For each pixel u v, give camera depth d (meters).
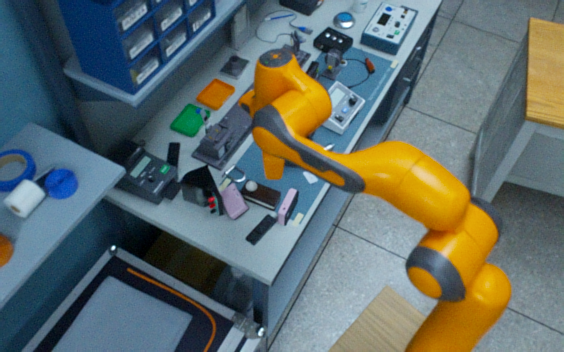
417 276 0.893
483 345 2.288
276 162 1.123
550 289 2.464
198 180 1.536
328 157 0.918
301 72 1.007
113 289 1.655
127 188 1.596
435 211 0.864
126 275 1.714
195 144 1.752
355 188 0.916
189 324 1.621
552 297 2.439
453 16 3.752
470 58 3.474
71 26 1.182
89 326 1.583
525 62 2.175
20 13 1.146
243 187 1.599
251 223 1.569
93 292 1.673
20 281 1.091
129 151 1.624
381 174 0.896
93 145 1.580
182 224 1.558
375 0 2.294
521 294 2.444
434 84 3.306
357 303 2.385
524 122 1.936
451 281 0.869
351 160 0.910
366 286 2.438
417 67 2.716
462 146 2.995
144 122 1.781
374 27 2.071
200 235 1.537
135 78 1.272
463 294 0.895
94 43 1.185
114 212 1.769
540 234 2.650
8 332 1.626
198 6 1.460
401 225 2.652
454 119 3.124
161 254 2.099
